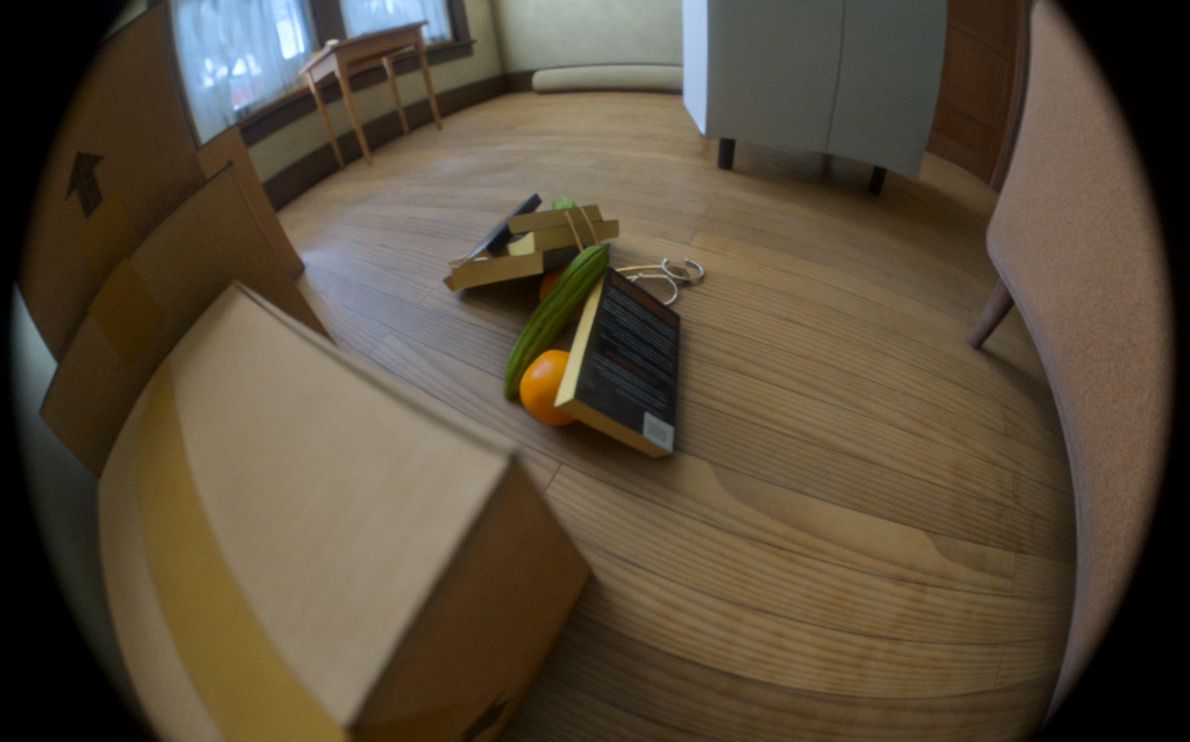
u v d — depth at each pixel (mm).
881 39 371
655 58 1693
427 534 72
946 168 1078
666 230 581
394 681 52
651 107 1357
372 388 103
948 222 633
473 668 89
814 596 215
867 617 188
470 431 89
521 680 156
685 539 268
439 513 75
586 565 221
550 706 182
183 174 136
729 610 223
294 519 72
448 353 432
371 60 1192
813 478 285
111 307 86
